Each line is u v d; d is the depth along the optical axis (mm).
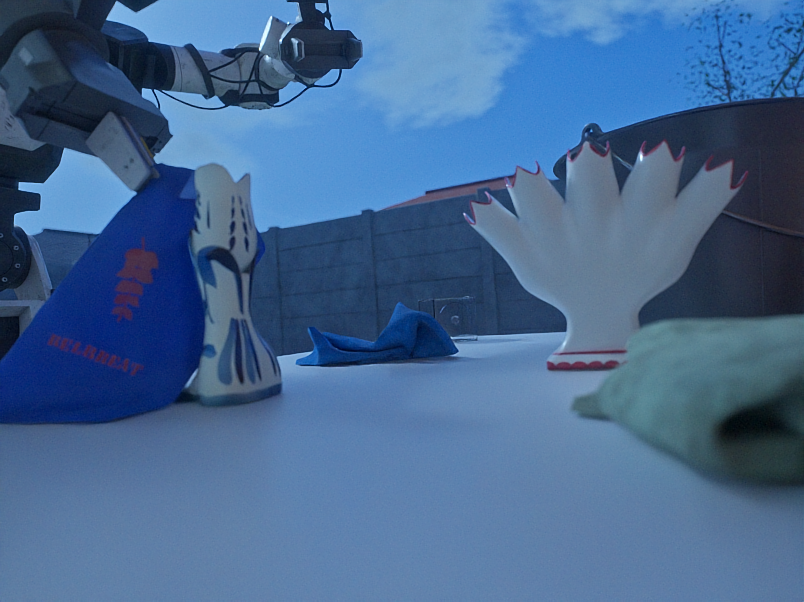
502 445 191
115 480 179
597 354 384
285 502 146
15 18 365
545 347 630
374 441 211
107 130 383
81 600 98
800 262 500
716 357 153
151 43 996
